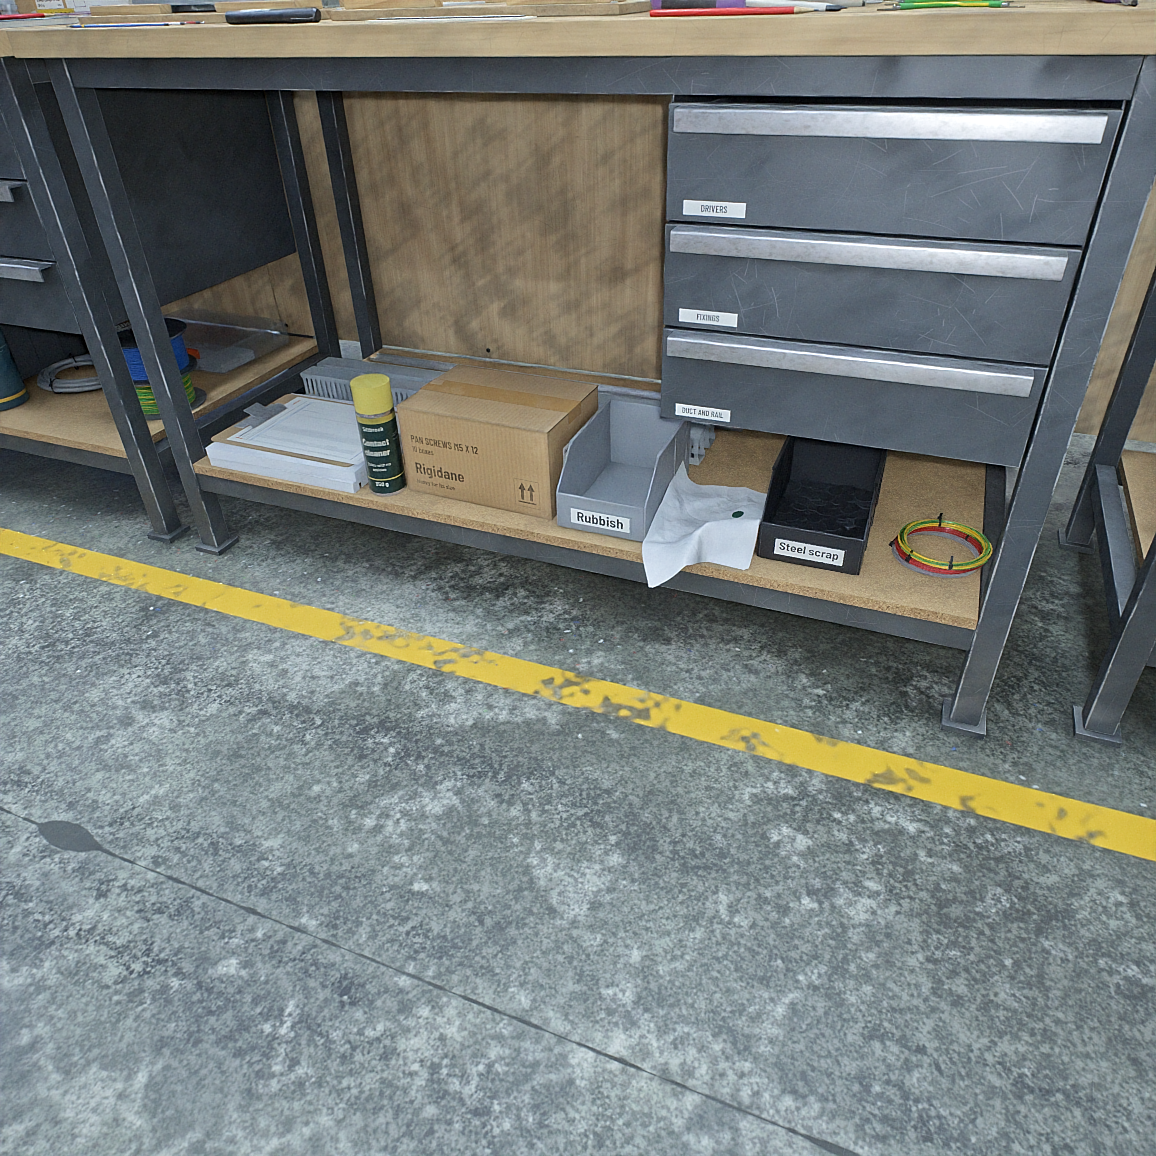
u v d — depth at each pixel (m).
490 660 1.441
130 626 1.548
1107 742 1.241
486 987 0.973
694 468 1.557
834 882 1.072
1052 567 1.615
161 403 1.569
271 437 1.613
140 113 1.580
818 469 1.452
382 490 1.496
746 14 0.893
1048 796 1.171
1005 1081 0.875
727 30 0.890
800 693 1.353
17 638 1.529
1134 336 1.448
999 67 0.848
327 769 1.251
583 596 1.583
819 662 1.413
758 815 1.160
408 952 1.011
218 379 1.982
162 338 1.513
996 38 0.810
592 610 1.547
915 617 1.209
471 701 1.360
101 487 1.988
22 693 1.407
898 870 1.083
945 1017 0.930
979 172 0.899
